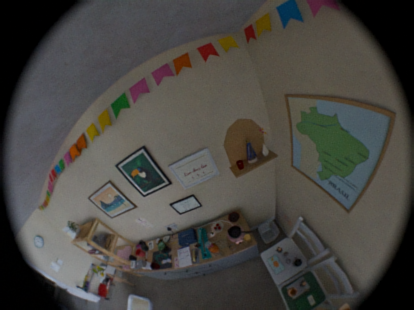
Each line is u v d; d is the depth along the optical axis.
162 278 1.098
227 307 0.722
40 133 0.182
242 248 0.817
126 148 0.685
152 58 0.466
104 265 1.104
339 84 0.187
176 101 0.628
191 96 0.631
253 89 0.669
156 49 0.400
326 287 0.344
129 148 0.690
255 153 0.814
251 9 0.222
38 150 0.221
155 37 0.298
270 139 0.878
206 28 0.360
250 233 0.906
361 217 0.203
